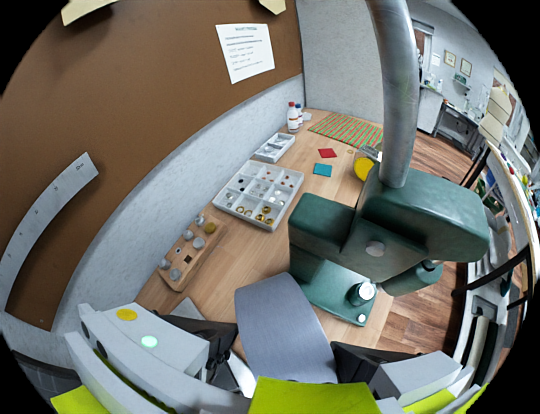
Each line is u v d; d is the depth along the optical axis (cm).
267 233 35.2
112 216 23.2
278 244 33.2
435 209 5.1
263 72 38.7
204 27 18.6
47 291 10.4
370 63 38.7
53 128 8.3
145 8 7.9
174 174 32.6
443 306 65.0
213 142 38.3
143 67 15.8
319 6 27.6
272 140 54.3
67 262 14.9
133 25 9.1
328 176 41.3
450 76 87.3
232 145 44.4
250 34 27.3
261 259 32.1
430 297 74.4
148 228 31.3
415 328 66.8
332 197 37.4
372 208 7.3
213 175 43.0
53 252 12.3
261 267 31.1
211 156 39.7
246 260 32.5
